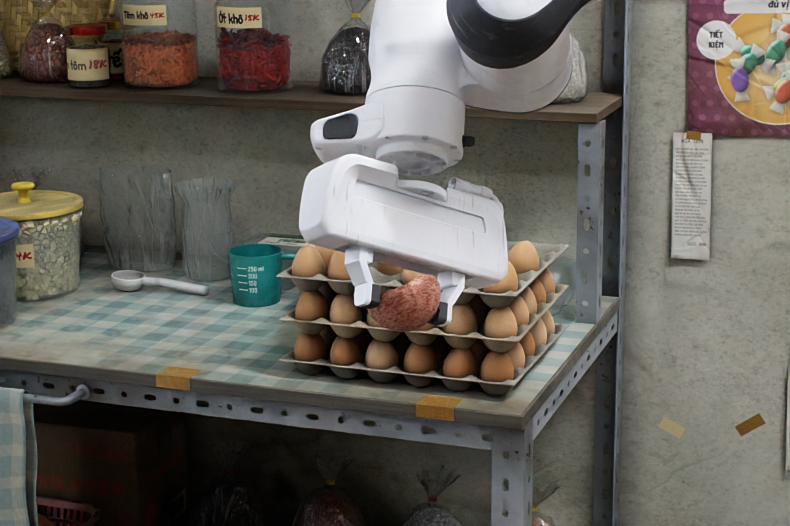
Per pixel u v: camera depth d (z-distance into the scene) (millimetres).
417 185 1306
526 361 1924
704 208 2248
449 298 1326
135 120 2549
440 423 1859
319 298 1921
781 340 2262
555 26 1246
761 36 2162
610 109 2146
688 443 2352
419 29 1334
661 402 2350
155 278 2336
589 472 2421
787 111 2175
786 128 2181
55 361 2023
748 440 2317
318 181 1276
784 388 2278
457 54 1346
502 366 1849
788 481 2311
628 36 2211
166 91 2322
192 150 2526
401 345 1944
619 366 2328
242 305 2259
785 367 2270
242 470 2646
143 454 2489
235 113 2482
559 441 2426
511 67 1276
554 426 2422
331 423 1912
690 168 2241
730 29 2174
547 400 1925
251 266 2233
